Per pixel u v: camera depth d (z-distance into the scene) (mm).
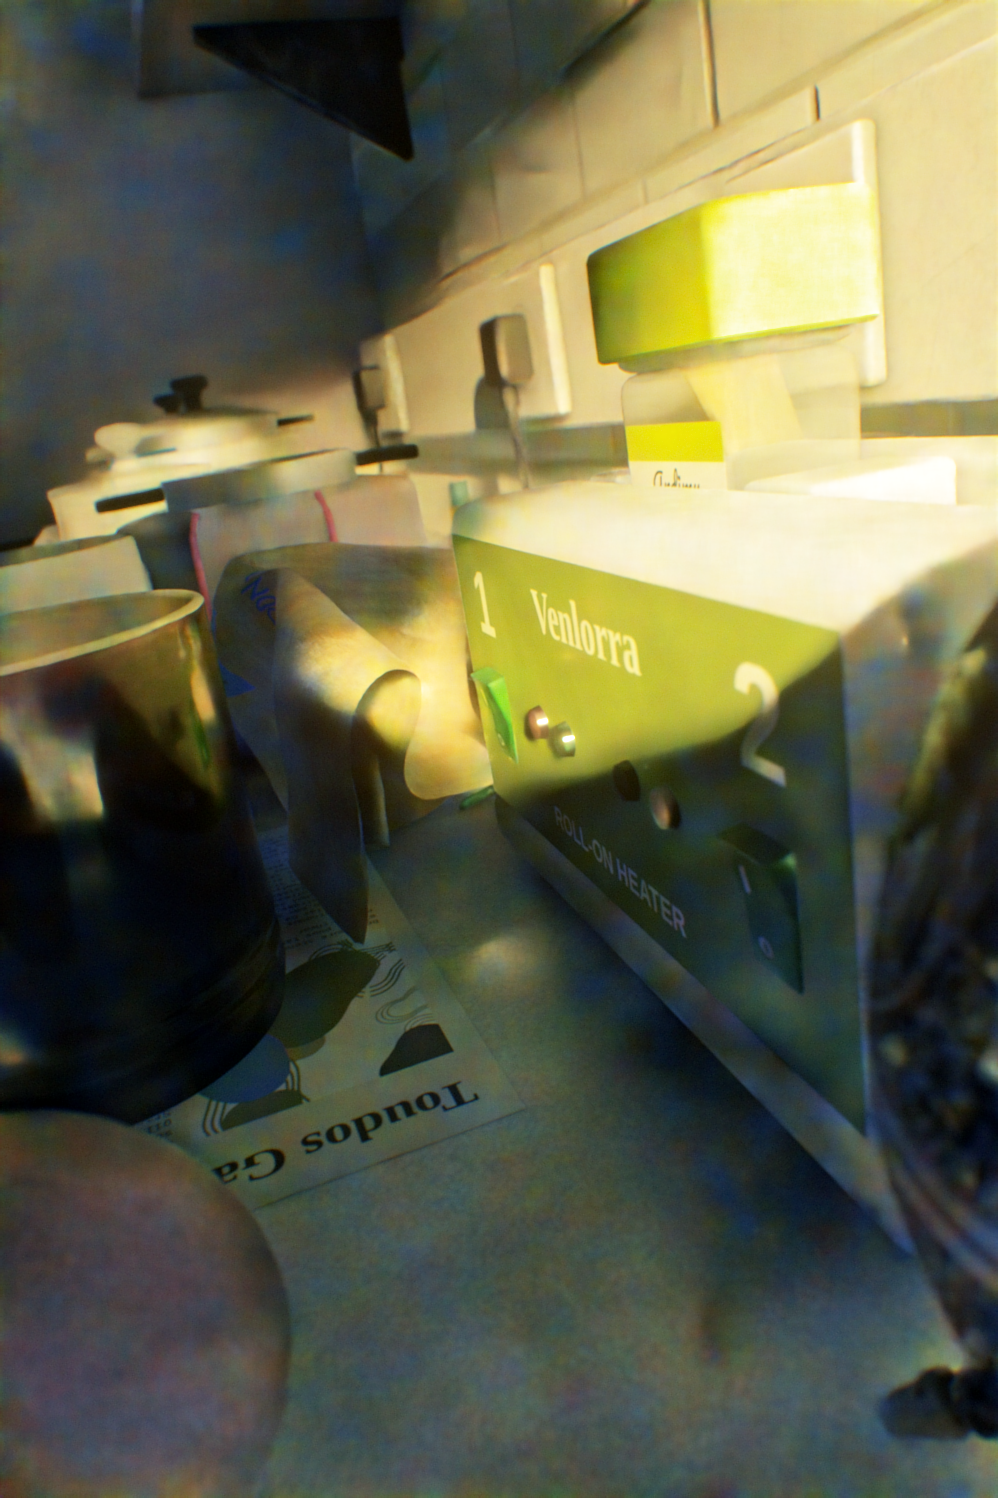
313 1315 153
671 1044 203
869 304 206
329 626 249
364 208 1055
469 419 795
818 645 121
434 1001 230
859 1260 148
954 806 72
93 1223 102
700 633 148
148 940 195
